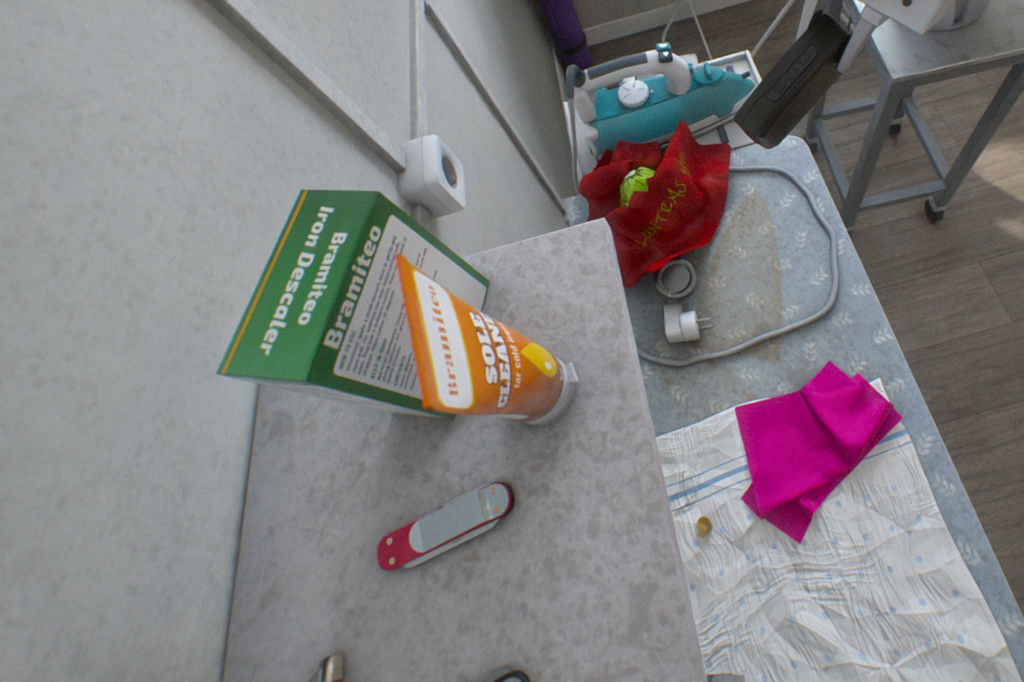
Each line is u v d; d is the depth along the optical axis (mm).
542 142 1459
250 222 379
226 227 357
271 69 446
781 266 749
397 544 285
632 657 255
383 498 303
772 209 792
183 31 368
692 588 590
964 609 551
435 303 220
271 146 421
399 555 282
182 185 334
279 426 330
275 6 475
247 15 417
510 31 1451
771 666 551
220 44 398
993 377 1476
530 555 280
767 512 603
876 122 1184
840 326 701
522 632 265
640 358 716
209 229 344
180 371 300
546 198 1317
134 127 313
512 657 261
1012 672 524
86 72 295
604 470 294
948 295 1594
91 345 260
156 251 305
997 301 1568
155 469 273
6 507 215
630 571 271
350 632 275
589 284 346
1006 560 1289
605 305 338
